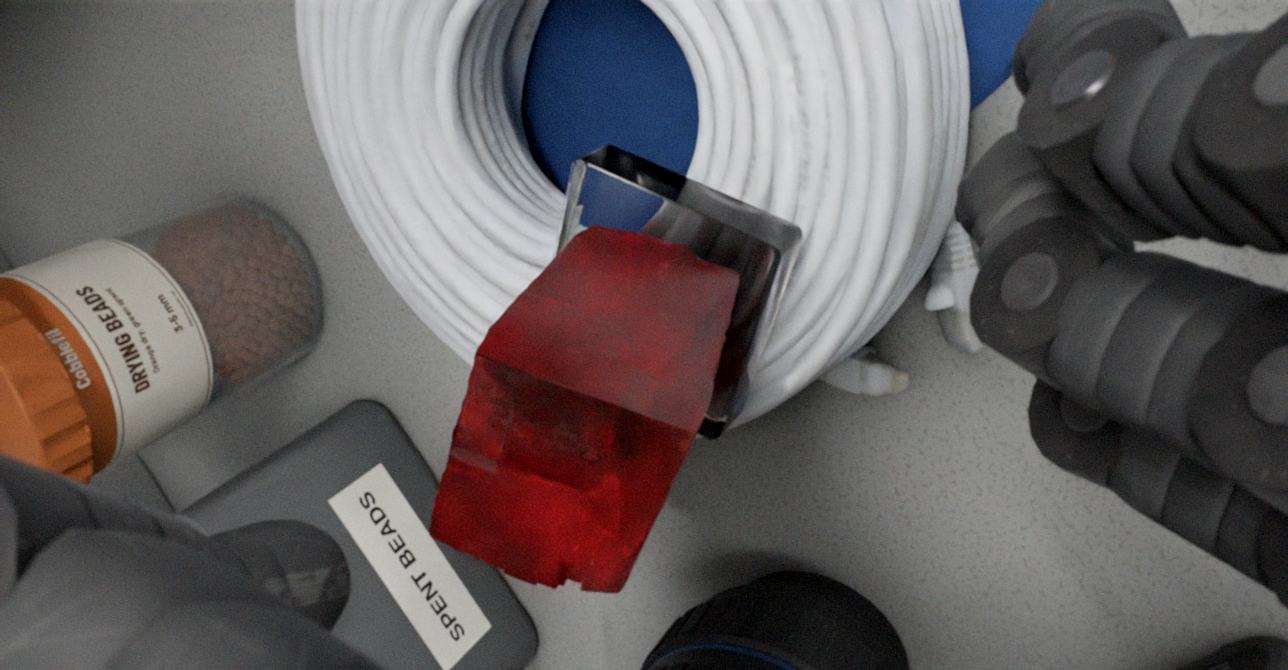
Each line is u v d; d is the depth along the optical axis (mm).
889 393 298
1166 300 85
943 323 274
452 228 276
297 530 109
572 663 408
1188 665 280
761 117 223
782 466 325
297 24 277
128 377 324
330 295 393
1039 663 309
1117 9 86
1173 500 99
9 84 436
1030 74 92
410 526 382
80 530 52
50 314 312
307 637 51
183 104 391
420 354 382
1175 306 84
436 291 285
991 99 254
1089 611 295
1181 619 283
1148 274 88
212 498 340
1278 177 60
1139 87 74
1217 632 279
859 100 211
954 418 291
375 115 274
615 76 300
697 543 354
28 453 301
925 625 323
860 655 294
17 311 303
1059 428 111
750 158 231
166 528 63
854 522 321
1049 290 95
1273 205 62
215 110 384
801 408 314
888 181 213
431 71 261
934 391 291
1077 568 291
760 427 323
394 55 262
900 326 289
